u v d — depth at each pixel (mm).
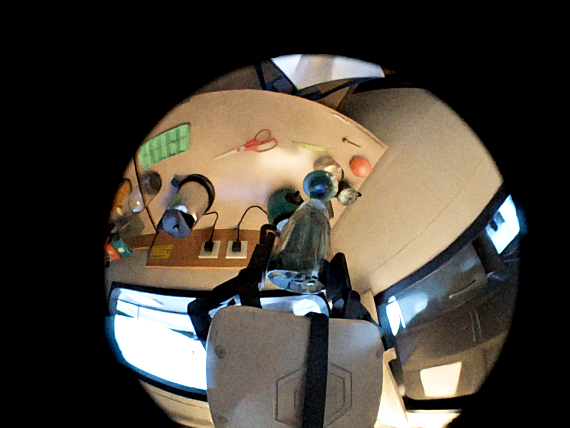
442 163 140
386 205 375
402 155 258
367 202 454
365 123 340
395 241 357
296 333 51
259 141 223
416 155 210
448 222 186
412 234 299
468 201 110
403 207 315
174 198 169
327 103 442
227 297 64
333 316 103
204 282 346
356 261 528
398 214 336
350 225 557
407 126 173
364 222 479
